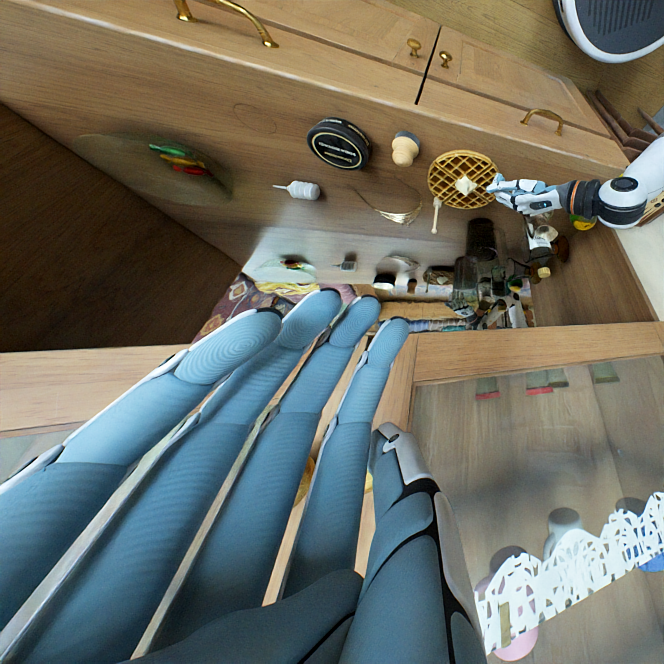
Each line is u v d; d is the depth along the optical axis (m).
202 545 0.054
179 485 0.052
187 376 0.054
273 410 0.079
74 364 0.186
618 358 0.369
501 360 0.302
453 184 0.490
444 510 0.057
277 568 0.164
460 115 0.430
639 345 0.394
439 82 0.507
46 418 0.168
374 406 0.093
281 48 0.357
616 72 1.037
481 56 0.705
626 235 1.149
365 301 0.095
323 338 0.091
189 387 0.054
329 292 0.083
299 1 0.486
